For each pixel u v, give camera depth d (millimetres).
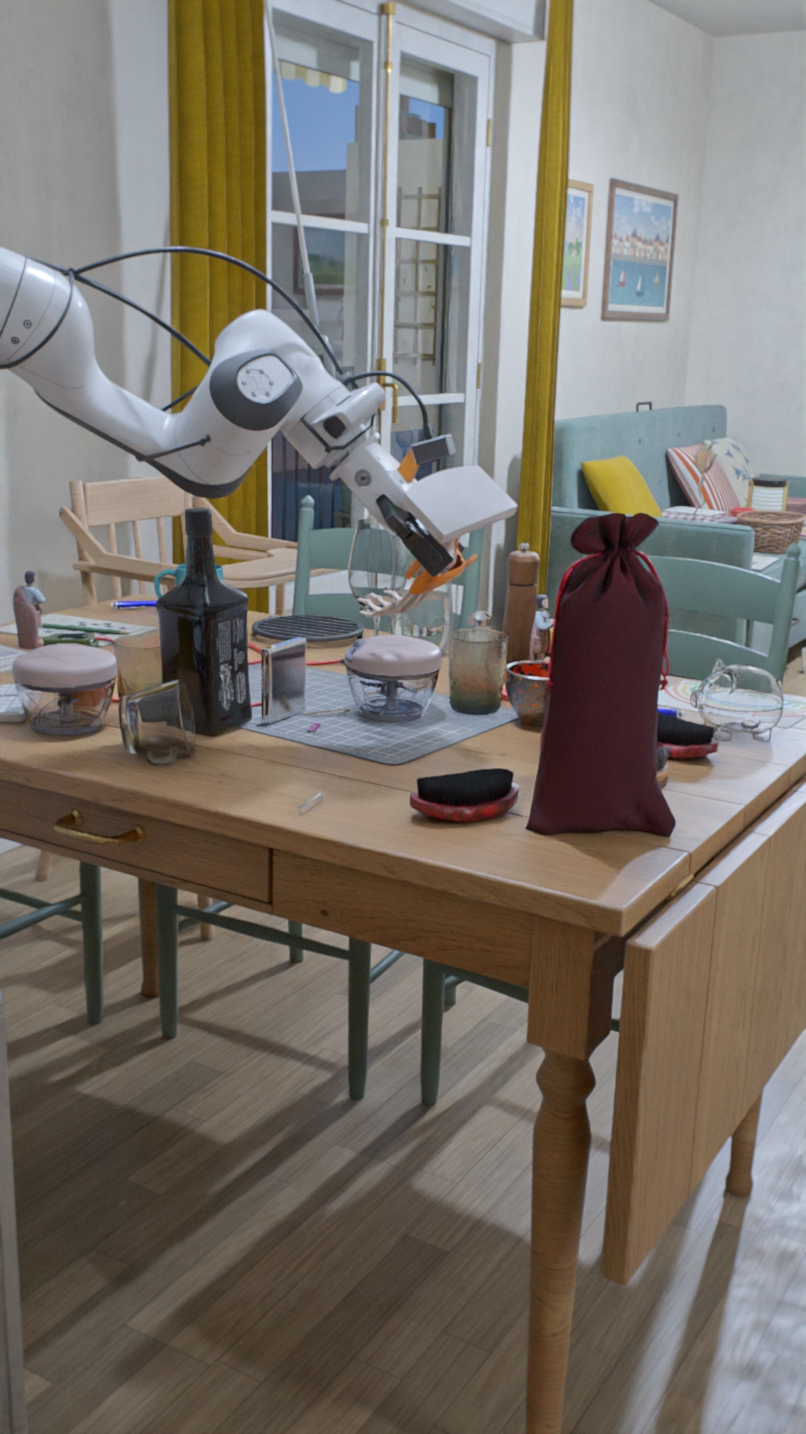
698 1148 1469
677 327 6578
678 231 6397
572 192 5381
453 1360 1754
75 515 2977
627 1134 1289
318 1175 2125
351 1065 2315
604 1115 2309
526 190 5086
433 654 1781
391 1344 1778
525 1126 2271
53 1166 2129
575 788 1399
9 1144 1461
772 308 6513
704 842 1412
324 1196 2075
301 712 1822
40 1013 2591
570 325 5583
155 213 3459
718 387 6722
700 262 6637
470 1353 1767
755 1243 1996
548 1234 1425
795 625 5415
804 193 6332
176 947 2471
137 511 3114
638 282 6066
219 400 1491
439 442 1568
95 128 3244
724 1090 1523
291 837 1417
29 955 2823
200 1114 2278
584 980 1330
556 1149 1394
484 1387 1711
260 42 3352
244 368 1503
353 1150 2192
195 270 3297
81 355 1451
